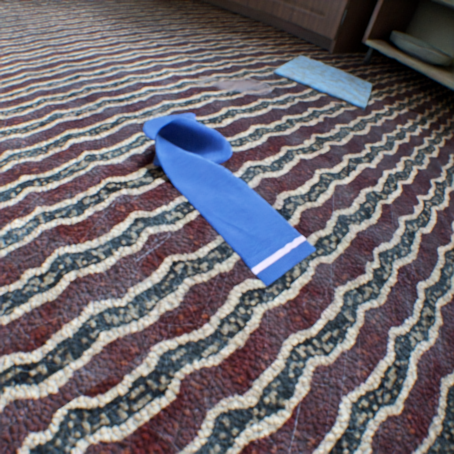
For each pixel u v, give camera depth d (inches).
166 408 7.79
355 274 12.25
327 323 10.51
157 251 11.35
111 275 10.30
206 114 18.95
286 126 19.71
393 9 33.77
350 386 9.03
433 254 13.97
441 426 8.37
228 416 7.93
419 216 15.86
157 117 17.65
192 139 15.34
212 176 14.32
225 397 8.29
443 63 33.97
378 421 8.32
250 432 7.71
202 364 8.85
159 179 14.04
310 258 12.42
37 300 9.09
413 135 23.59
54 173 13.16
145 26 32.06
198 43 29.62
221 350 9.25
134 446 6.95
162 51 26.29
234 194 14.08
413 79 38.38
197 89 21.37
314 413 8.31
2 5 34.16
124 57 24.07
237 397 8.34
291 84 25.43
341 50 37.89
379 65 38.96
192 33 32.20
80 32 28.06
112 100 18.49
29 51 23.03
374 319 10.91
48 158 13.78
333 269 12.23
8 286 9.16
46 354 8.05
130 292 10.02
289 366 9.24
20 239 10.48
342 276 12.06
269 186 15.08
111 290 9.93
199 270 11.12
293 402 8.47
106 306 9.51
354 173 17.40
